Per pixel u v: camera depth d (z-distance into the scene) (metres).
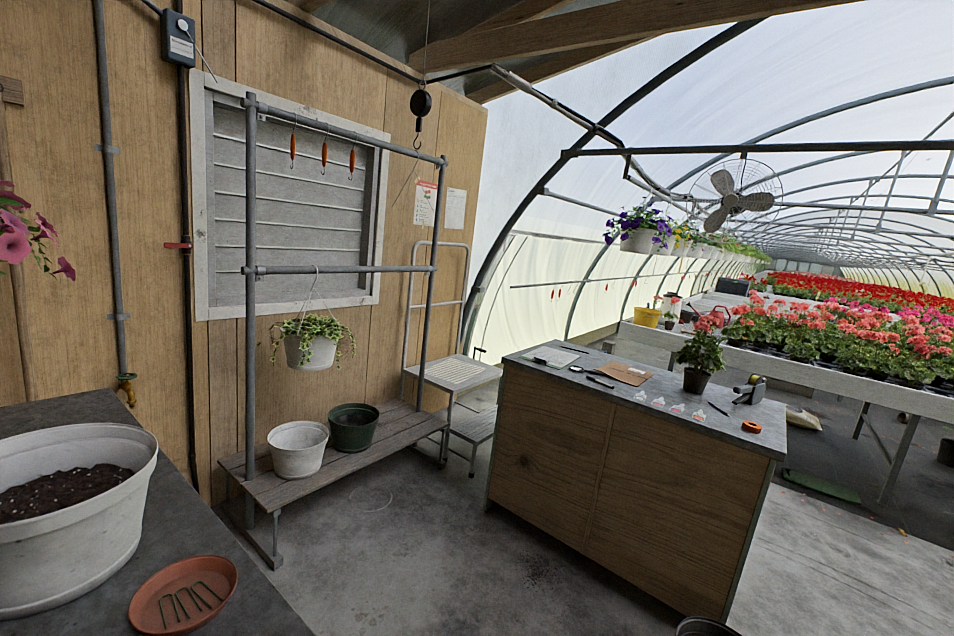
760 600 1.835
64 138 1.321
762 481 1.406
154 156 1.512
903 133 4.381
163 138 1.521
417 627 1.522
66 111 1.311
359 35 2.197
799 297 8.705
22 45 1.211
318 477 1.840
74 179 1.360
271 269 1.628
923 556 2.266
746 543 1.451
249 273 1.565
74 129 1.334
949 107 3.647
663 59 2.242
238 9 1.616
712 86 2.603
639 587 1.710
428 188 2.652
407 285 2.702
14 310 1.319
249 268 1.561
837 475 3.049
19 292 1.262
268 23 1.711
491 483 2.141
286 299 2.066
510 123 2.856
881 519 2.563
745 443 1.422
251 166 1.484
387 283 2.559
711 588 1.540
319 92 1.947
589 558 1.955
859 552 2.233
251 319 1.609
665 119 2.832
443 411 3.292
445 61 2.253
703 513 1.531
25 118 1.247
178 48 1.443
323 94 1.965
